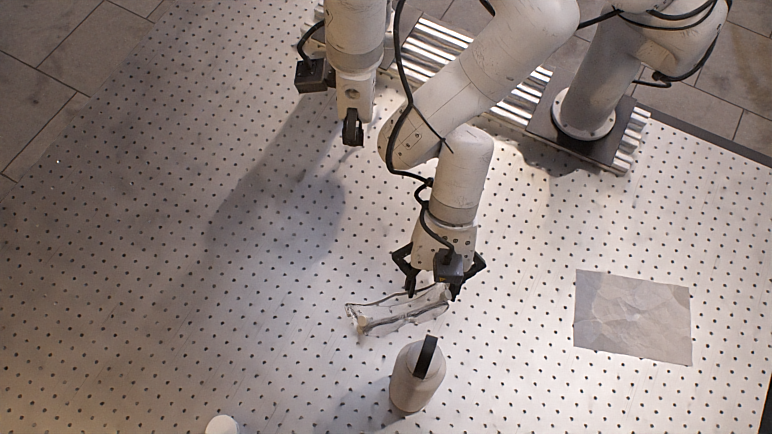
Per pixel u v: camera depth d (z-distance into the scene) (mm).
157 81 1315
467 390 1075
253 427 1036
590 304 1148
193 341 1094
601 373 1097
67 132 1255
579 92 1177
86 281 1128
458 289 1073
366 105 859
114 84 1307
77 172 1219
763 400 1089
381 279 1153
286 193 1218
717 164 1285
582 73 1149
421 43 1346
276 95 1312
